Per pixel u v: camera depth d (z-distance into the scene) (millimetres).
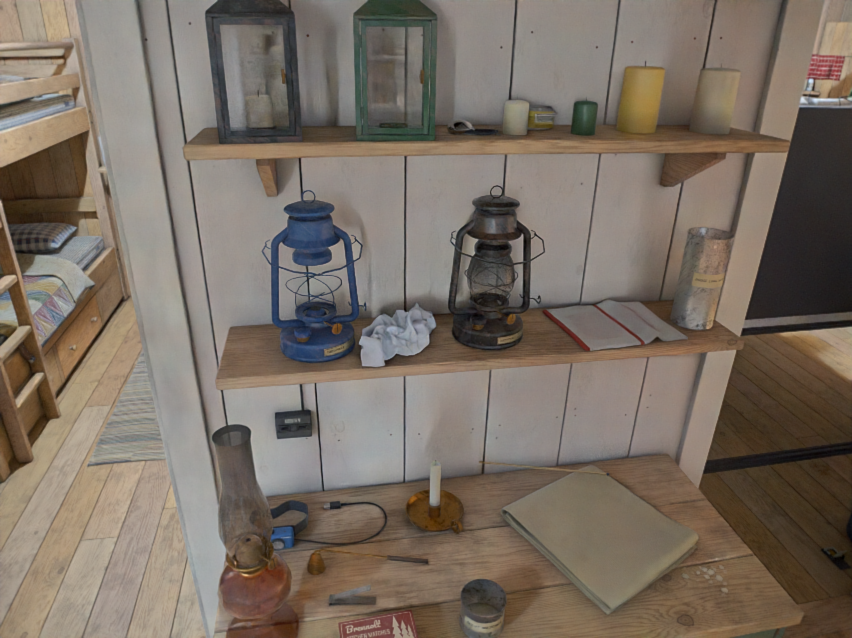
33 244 3584
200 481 1201
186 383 1104
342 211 1036
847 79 4247
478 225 965
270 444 1213
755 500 2483
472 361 984
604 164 1084
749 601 1028
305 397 1181
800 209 1898
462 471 1330
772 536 2297
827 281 2043
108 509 2379
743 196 1147
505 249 981
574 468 1355
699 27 1008
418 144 832
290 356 976
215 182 978
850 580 2101
